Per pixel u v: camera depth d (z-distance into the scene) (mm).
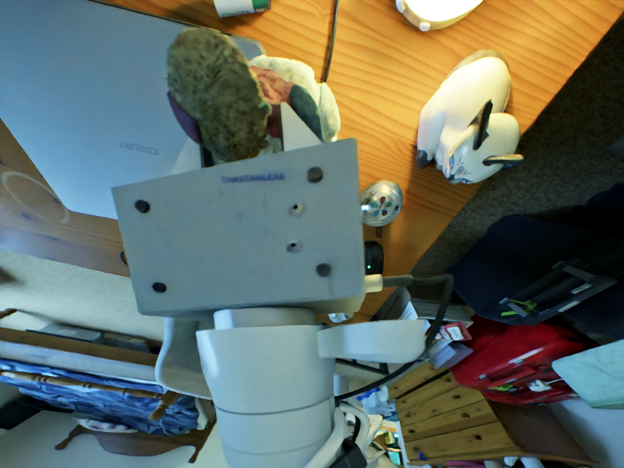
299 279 85
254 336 85
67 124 250
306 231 81
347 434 551
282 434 95
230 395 93
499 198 790
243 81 78
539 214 822
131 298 1412
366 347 73
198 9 190
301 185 79
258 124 91
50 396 1884
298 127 97
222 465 2817
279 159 79
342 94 224
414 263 381
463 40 193
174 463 2696
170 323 809
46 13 189
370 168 274
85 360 1509
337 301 92
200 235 88
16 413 2436
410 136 247
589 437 1084
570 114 609
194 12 192
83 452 2542
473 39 192
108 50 204
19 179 317
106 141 261
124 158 273
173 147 260
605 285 460
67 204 328
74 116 244
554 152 676
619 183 691
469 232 898
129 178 292
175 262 92
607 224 668
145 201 88
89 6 185
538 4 176
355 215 78
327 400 110
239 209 84
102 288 1355
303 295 86
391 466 358
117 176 291
